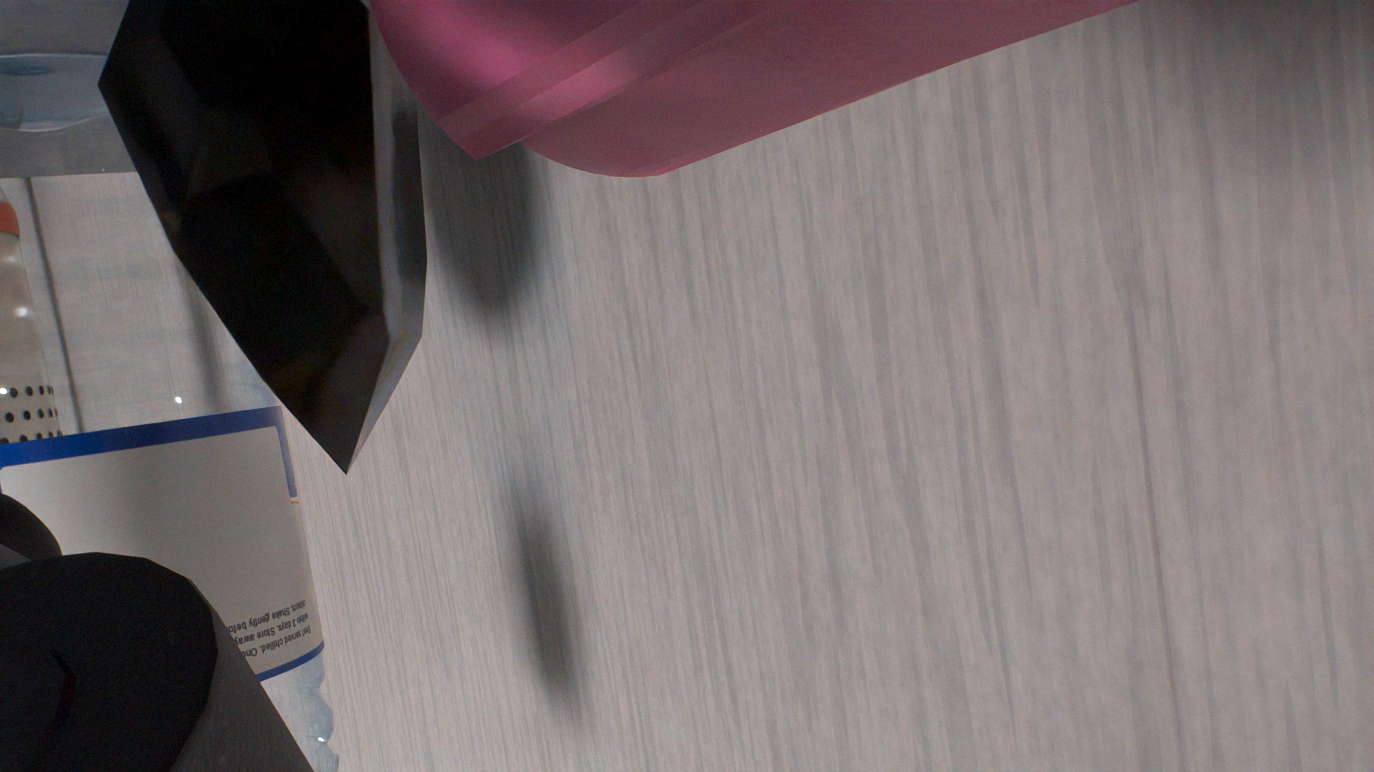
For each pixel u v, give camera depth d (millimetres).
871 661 207
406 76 115
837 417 203
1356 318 133
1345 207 132
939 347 182
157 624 65
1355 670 140
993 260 171
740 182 213
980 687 187
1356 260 132
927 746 200
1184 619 156
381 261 188
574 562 291
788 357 211
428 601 377
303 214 180
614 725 289
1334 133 131
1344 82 130
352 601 440
